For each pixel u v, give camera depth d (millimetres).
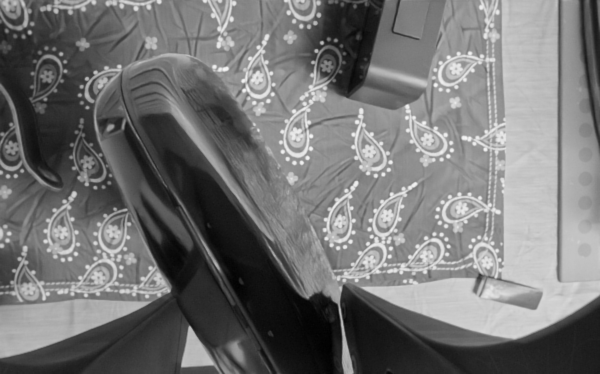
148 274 318
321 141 321
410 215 330
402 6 245
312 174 322
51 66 303
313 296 122
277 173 146
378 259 330
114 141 105
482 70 327
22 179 307
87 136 308
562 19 327
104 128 105
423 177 329
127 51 306
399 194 328
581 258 340
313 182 323
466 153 330
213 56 311
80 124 307
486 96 328
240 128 132
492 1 324
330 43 317
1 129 303
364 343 113
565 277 340
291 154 320
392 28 249
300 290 116
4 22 299
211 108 118
